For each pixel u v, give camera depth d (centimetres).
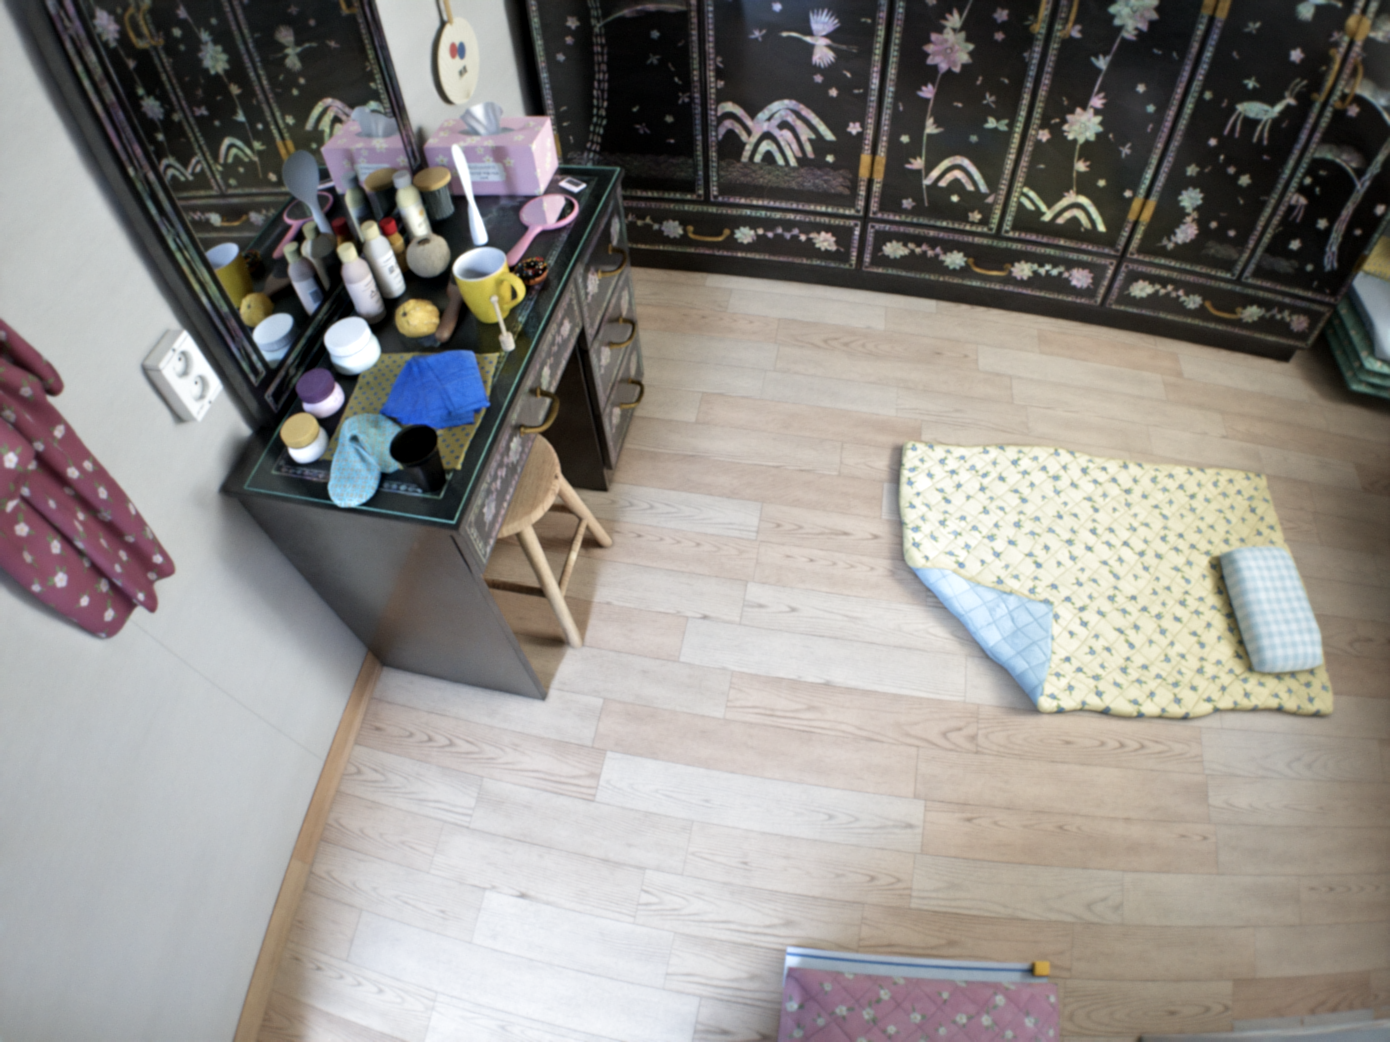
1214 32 141.8
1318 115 148.4
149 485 95.8
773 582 178.6
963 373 214.9
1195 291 202.0
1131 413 205.5
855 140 190.0
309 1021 123.6
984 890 137.3
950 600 170.1
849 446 200.7
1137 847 139.3
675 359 220.3
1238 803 142.1
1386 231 223.8
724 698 162.9
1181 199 179.9
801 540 184.8
